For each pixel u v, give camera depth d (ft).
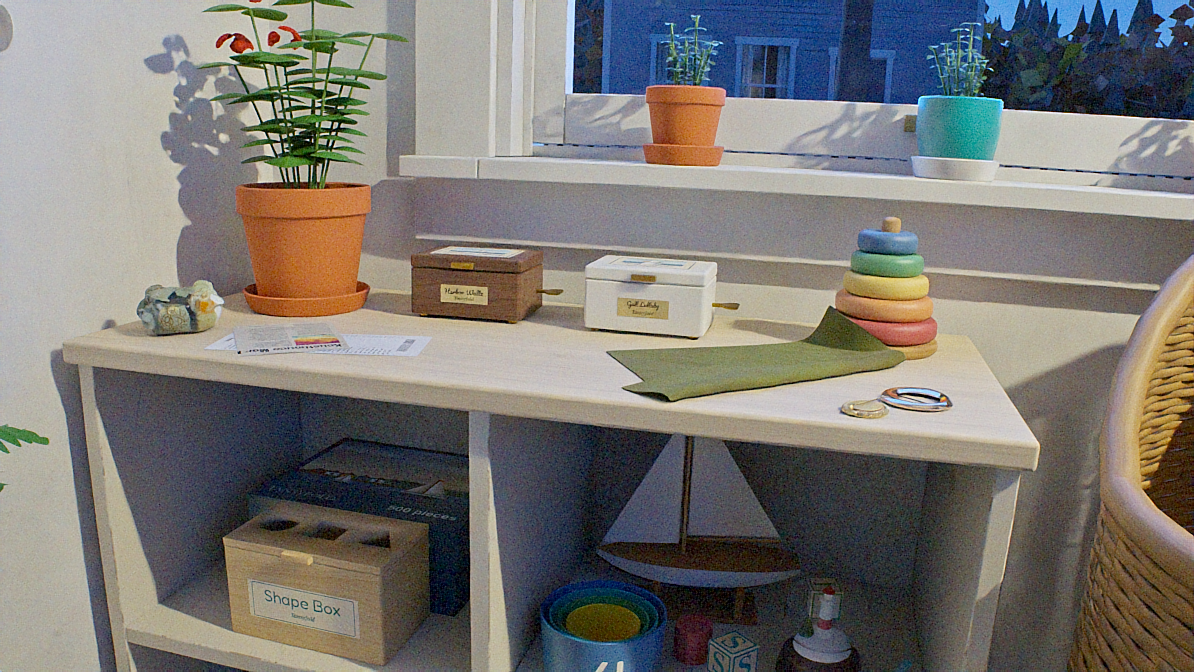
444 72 3.319
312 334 2.740
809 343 2.800
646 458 3.421
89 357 2.564
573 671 2.548
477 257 2.965
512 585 2.612
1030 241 2.933
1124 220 2.842
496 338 2.780
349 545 2.739
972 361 2.680
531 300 3.082
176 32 3.009
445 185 3.415
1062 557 3.186
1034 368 3.073
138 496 2.847
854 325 2.684
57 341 2.642
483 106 3.310
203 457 3.162
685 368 2.479
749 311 3.287
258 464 3.500
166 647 2.787
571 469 3.154
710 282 2.905
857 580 3.315
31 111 2.462
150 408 2.874
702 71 3.094
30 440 1.571
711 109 3.030
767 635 2.935
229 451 3.310
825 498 3.278
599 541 3.547
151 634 2.793
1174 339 2.409
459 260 2.968
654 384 2.298
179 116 3.075
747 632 2.952
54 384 2.644
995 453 1.973
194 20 3.090
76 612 2.790
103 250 2.794
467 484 3.287
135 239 2.930
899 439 2.022
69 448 2.722
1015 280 3.027
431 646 2.811
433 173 3.270
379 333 2.798
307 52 3.503
